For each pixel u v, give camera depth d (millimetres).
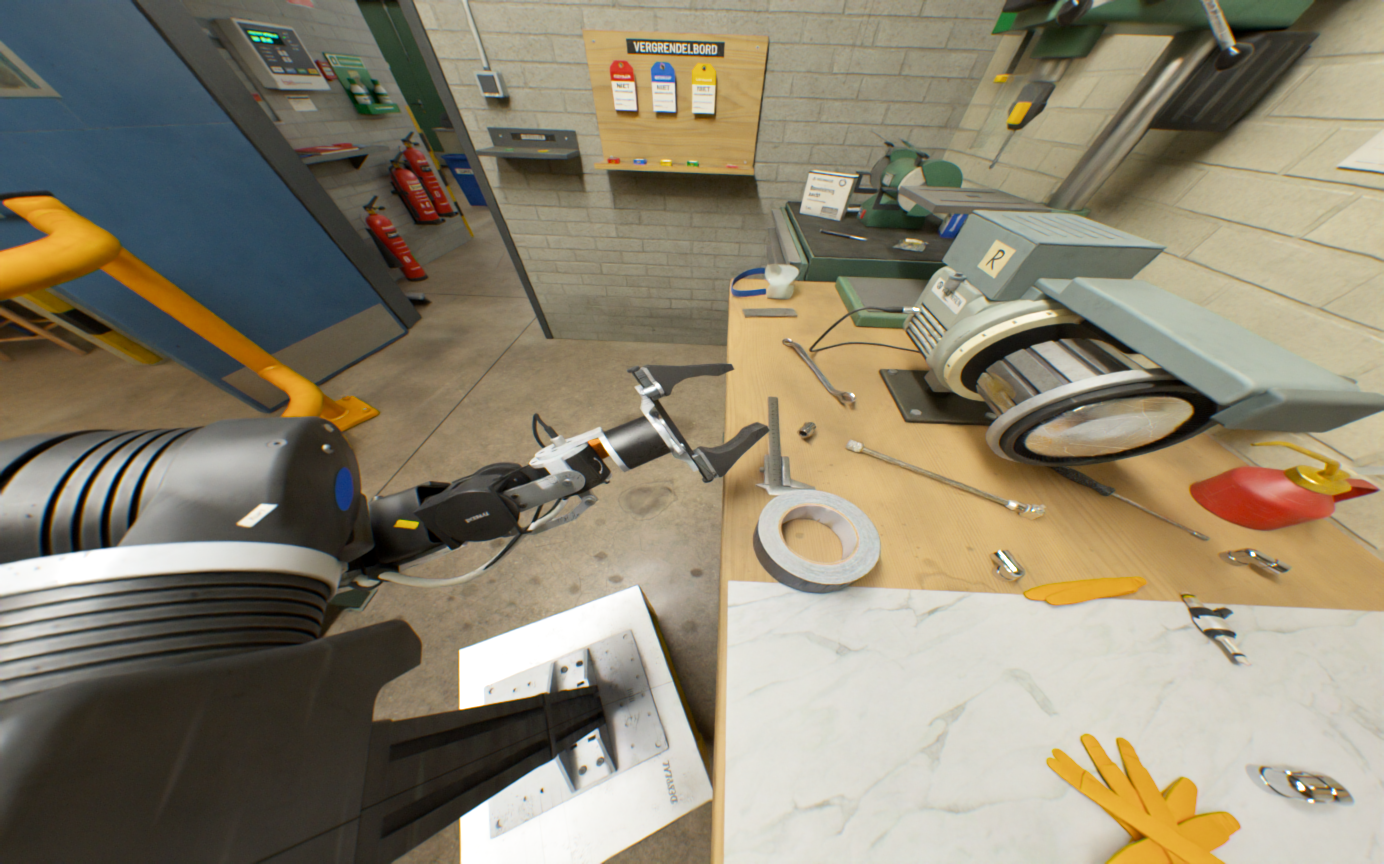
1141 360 696
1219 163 607
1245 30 495
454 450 1550
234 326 1505
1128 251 384
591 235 1709
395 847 167
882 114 1298
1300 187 519
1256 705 321
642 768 545
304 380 1337
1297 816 271
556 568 1182
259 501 152
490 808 505
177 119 1263
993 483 504
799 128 1341
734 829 258
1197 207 631
